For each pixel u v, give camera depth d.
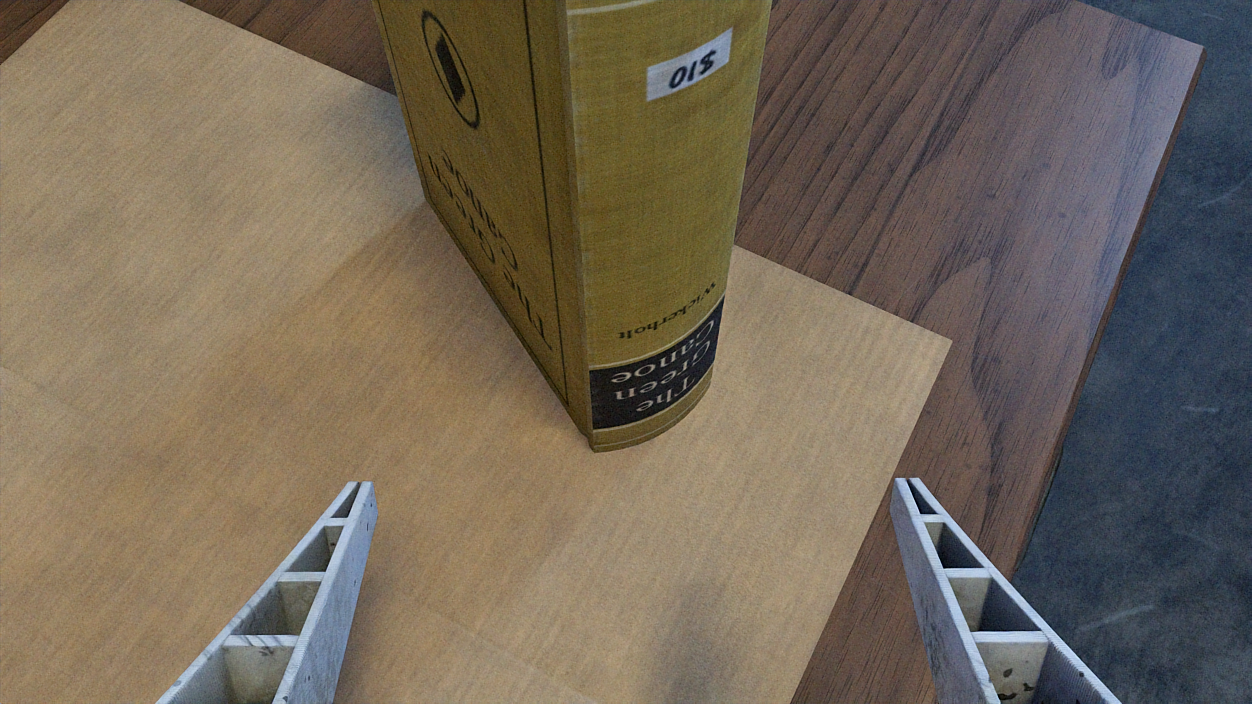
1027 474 0.351
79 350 0.368
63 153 0.408
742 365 0.365
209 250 0.387
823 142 0.416
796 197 0.403
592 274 0.254
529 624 0.324
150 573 0.331
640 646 0.321
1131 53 0.437
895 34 0.442
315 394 0.360
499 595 0.328
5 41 0.441
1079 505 1.244
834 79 0.431
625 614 0.325
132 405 0.358
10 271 0.383
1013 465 0.353
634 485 0.345
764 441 0.352
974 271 0.388
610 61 0.193
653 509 0.341
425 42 0.279
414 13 0.274
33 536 0.337
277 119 0.416
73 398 0.360
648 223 0.241
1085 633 1.175
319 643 0.148
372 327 0.372
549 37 0.195
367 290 0.379
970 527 0.343
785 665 0.318
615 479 0.346
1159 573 1.206
